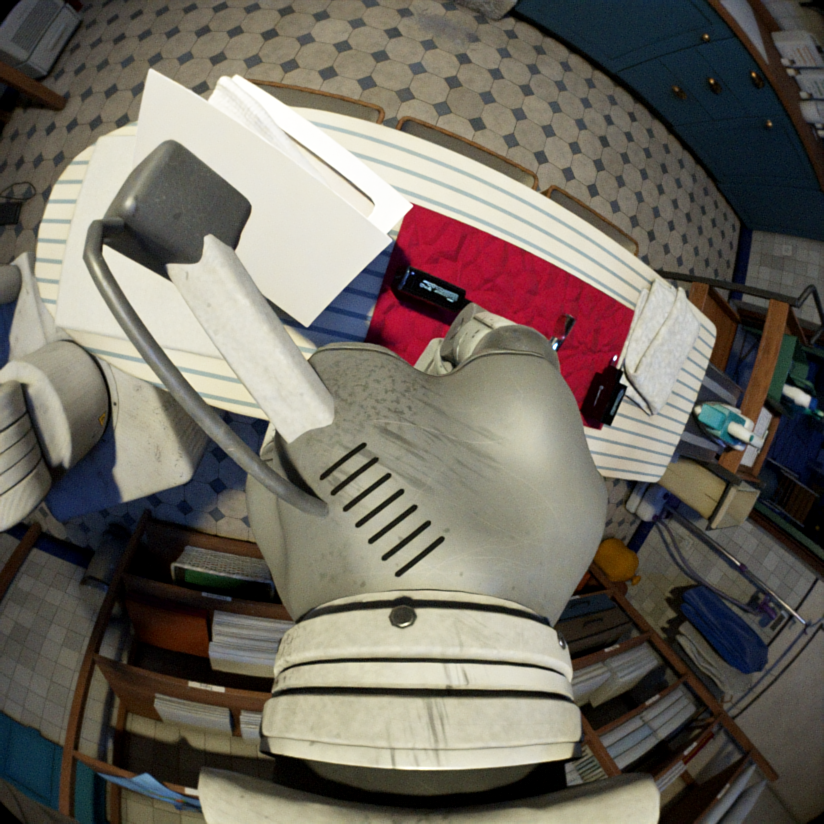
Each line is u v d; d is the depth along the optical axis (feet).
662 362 1.751
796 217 3.456
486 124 3.606
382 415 0.228
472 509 0.210
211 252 0.170
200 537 4.213
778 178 2.967
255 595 4.228
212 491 4.384
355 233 0.587
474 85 3.343
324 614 0.185
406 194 1.225
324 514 0.200
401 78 3.126
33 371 0.720
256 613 3.623
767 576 4.082
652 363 1.721
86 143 2.191
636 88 3.317
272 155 0.474
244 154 0.480
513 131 3.712
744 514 3.118
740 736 2.068
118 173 0.840
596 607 5.161
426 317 1.419
